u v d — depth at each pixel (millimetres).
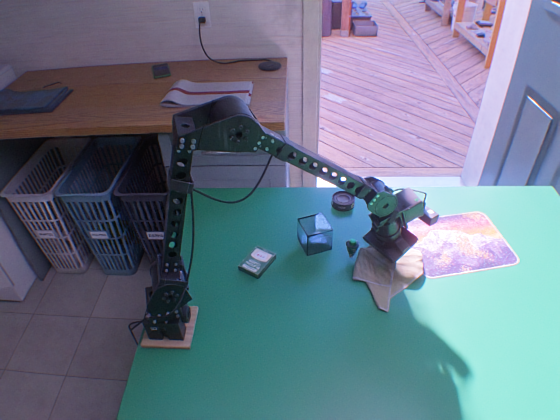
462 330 929
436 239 1168
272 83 1591
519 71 1739
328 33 4953
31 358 1672
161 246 1931
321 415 792
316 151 2145
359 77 3942
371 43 4773
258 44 1793
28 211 1750
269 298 1029
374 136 3040
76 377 1605
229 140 660
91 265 2105
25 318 1840
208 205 1329
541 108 1589
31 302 1915
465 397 802
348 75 3991
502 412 769
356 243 1086
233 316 990
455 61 4272
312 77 1868
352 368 871
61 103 1544
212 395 833
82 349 1711
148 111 1441
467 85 3761
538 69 1592
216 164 1498
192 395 834
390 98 3551
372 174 2658
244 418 793
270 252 1130
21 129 1389
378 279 1053
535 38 1591
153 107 1465
